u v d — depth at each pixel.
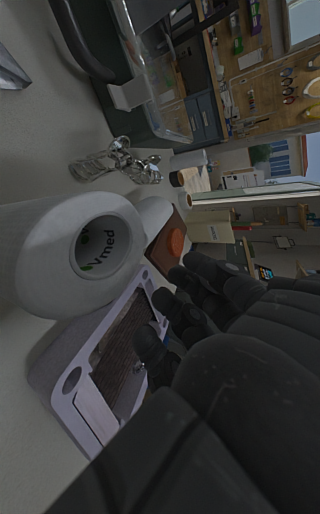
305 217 1.894
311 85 1.537
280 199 2.080
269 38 1.518
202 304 0.077
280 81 1.610
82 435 0.077
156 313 0.153
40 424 0.080
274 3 1.429
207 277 0.074
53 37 0.135
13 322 0.079
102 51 0.145
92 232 0.065
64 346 0.087
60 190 0.114
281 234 2.264
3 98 0.094
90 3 0.133
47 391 0.071
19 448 0.072
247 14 1.511
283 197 2.072
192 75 1.900
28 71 0.110
